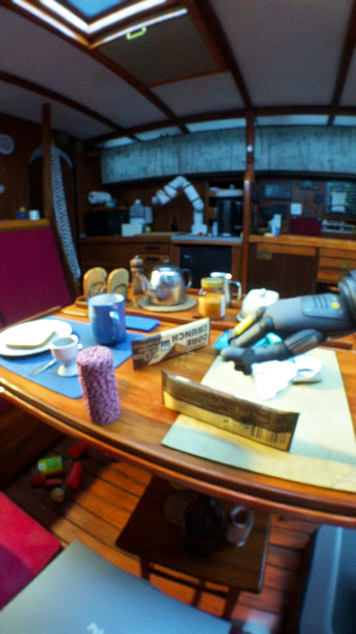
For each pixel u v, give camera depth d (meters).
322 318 0.200
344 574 0.401
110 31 0.806
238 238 1.830
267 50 0.944
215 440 0.299
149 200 2.687
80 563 0.336
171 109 1.682
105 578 0.315
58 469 0.944
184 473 0.257
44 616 0.234
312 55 0.916
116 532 0.746
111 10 0.730
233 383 0.416
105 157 2.432
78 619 0.241
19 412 0.917
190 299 0.857
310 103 1.384
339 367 0.448
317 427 0.305
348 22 0.639
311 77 1.104
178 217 2.598
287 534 0.713
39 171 2.305
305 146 1.718
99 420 0.324
